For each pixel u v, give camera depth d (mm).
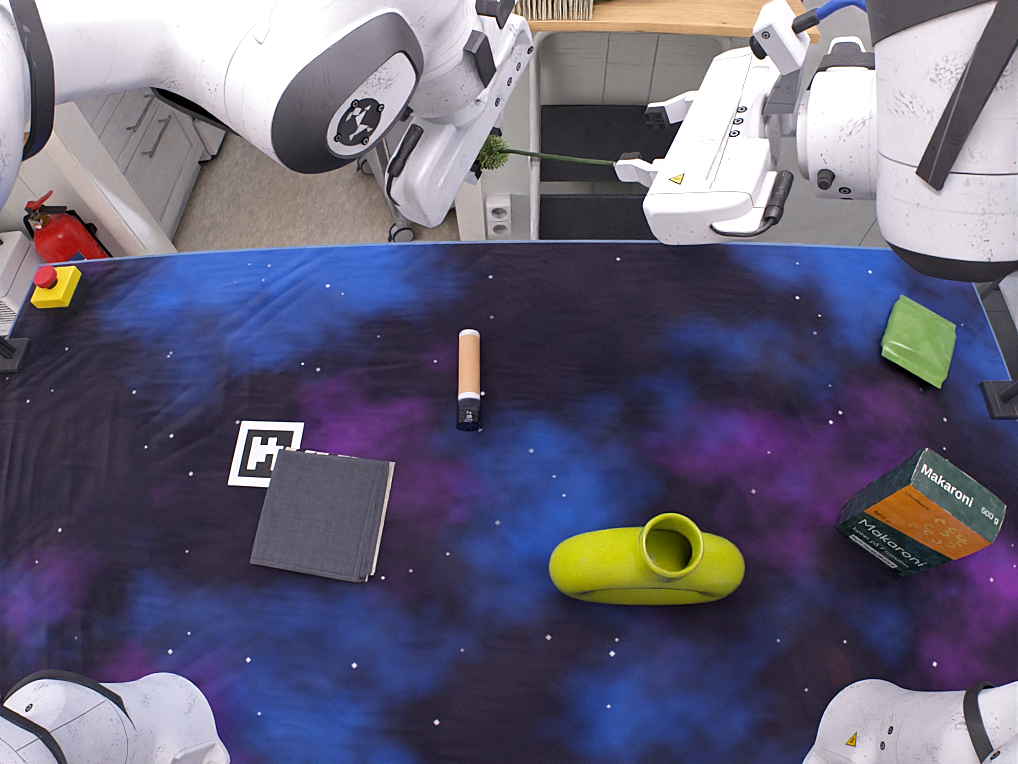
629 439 765
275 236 2000
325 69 300
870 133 325
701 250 905
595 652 647
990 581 652
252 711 622
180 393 818
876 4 233
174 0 310
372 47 306
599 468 749
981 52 198
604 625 661
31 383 836
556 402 793
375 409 797
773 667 628
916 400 775
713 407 782
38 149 251
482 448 766
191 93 347
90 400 817
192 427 792
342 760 598
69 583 690
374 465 748
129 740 475
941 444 742
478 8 377
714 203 366
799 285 870
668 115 473
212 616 673
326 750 603
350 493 734
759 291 867
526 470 751
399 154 447
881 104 262
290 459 755
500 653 650
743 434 763
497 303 869
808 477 731
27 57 215
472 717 619
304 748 604
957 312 841
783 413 774
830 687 612
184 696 602
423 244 926
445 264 906
